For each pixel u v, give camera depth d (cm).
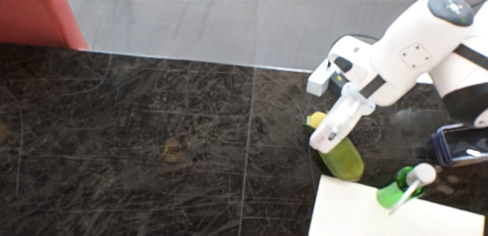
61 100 90.7
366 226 83.3
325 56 177.2
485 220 84.2
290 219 83.5
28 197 83.9
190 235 82.2
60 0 90.7
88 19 180.7
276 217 83.6
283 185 85.7
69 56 94.1
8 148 87.1
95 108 90.3
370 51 71.9
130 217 83.1
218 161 87.0
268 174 86.4
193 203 84.2
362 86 72.6
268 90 92.4
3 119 89.1
